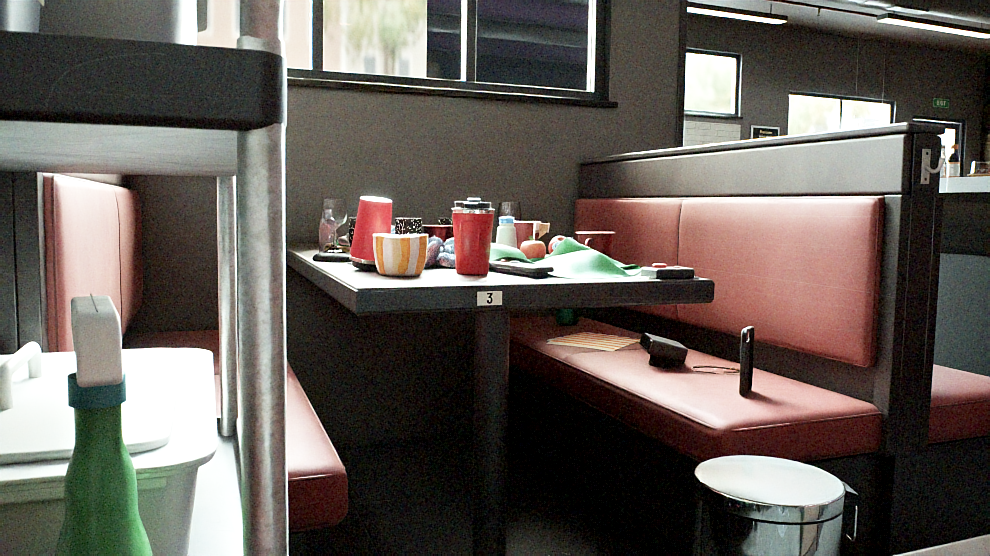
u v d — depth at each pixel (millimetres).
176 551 621
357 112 2672
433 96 2767
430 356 2844
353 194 2691
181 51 379
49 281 1078
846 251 1708
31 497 550
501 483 1651
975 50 9604
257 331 408
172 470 587
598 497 2120
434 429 2874
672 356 1987
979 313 3435
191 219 2504
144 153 587
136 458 596
